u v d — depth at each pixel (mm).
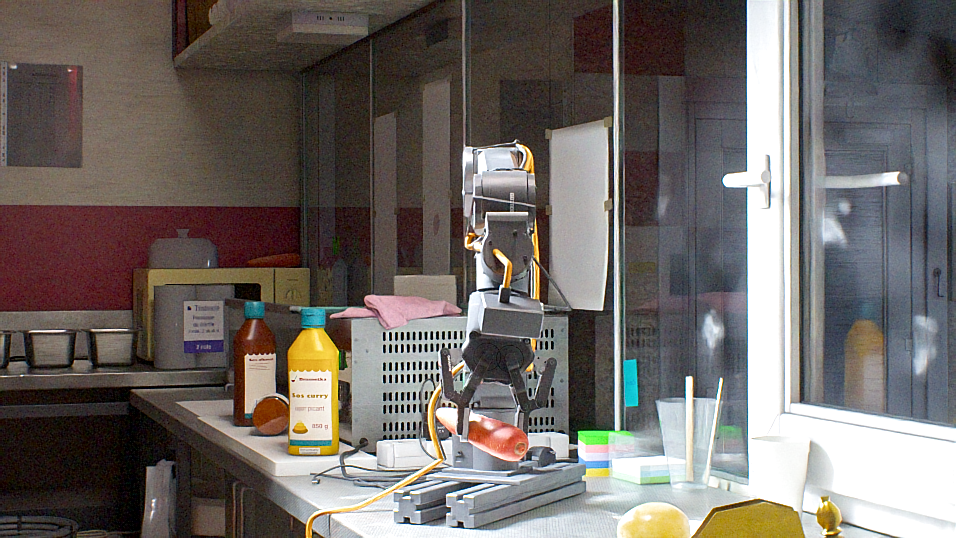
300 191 5086
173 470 4968
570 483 2305
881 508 1972
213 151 5007
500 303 1791
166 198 4962
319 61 4808
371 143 4260
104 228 4902
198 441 3203
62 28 4863
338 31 3885
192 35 4918
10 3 4816
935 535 1867
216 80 5009
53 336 4464
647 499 2272
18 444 4824
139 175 4936
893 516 1948
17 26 4822
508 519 2101
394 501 2073
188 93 4982
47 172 4851
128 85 4925
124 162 4922
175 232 4969
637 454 2663
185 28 4976
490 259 1808
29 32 4833
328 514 2166
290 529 2901
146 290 4568
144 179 4941
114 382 4276
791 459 2041
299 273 4671
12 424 4818
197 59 4767
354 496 2313
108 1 4905
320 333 2617
